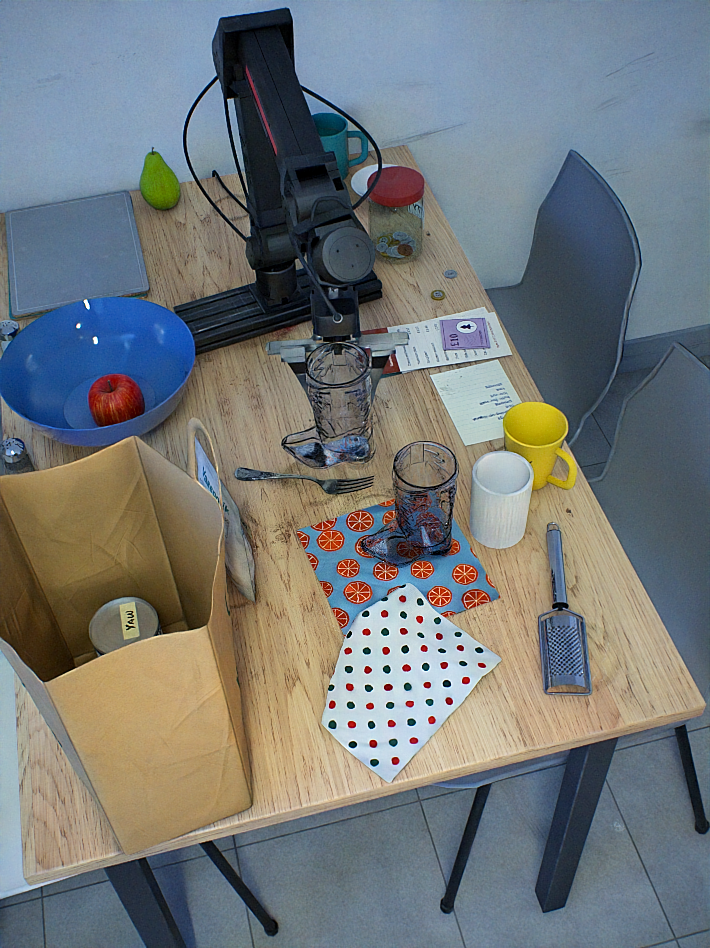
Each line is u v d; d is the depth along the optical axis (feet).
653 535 5.334
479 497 4.184
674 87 6.750
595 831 6.058
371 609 4.099
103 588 3.862
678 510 5.154
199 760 3.317
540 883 5.646
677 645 5.057
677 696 3.894
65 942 5.754
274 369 5.134
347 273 3.904
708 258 7.915
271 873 5.963
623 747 6.394
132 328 5.129
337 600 4.221
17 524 3.449
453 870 5.555
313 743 3.820
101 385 4.765
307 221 4.029
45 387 4.993
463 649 4.026
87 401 5.004
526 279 6.640
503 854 5.989
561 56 6.393
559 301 6.374
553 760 4.668
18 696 3.990
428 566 4.316
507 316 6.706
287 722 3.876
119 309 5.093
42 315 5.452
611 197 5.656
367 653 4.019
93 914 5.848
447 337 5.218
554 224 6.287
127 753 3.142
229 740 3.301
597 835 6.042
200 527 3.402
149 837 3.517
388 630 4.058
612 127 6.855
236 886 5.311
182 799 3.419
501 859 5.971
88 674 2.836
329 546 4.401
